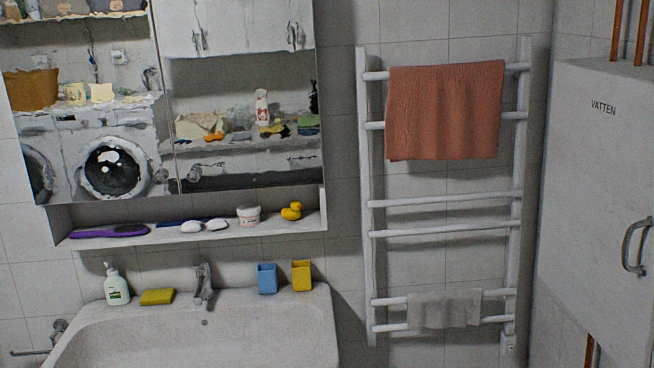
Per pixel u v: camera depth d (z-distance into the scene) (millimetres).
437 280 1801
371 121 1608
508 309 1769
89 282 1729
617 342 1095
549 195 1353
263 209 1681
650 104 934
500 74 1476
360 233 1727
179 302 1694
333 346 1433
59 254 1691
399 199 1599
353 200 1689
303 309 1648
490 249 1774
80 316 1651
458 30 1536
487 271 1800
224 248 1717
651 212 954
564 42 1483
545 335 1753
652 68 1071
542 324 1770
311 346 1616
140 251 1704
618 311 1083
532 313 1845
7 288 1719
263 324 1669
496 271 1802
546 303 1727
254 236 1709
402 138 1517
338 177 1661
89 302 1727
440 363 1913
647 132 948
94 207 1647
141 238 1551
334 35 1520
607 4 1266
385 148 1524
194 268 1589
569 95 1214
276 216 1647
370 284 1707
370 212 1626
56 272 1711
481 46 1554
